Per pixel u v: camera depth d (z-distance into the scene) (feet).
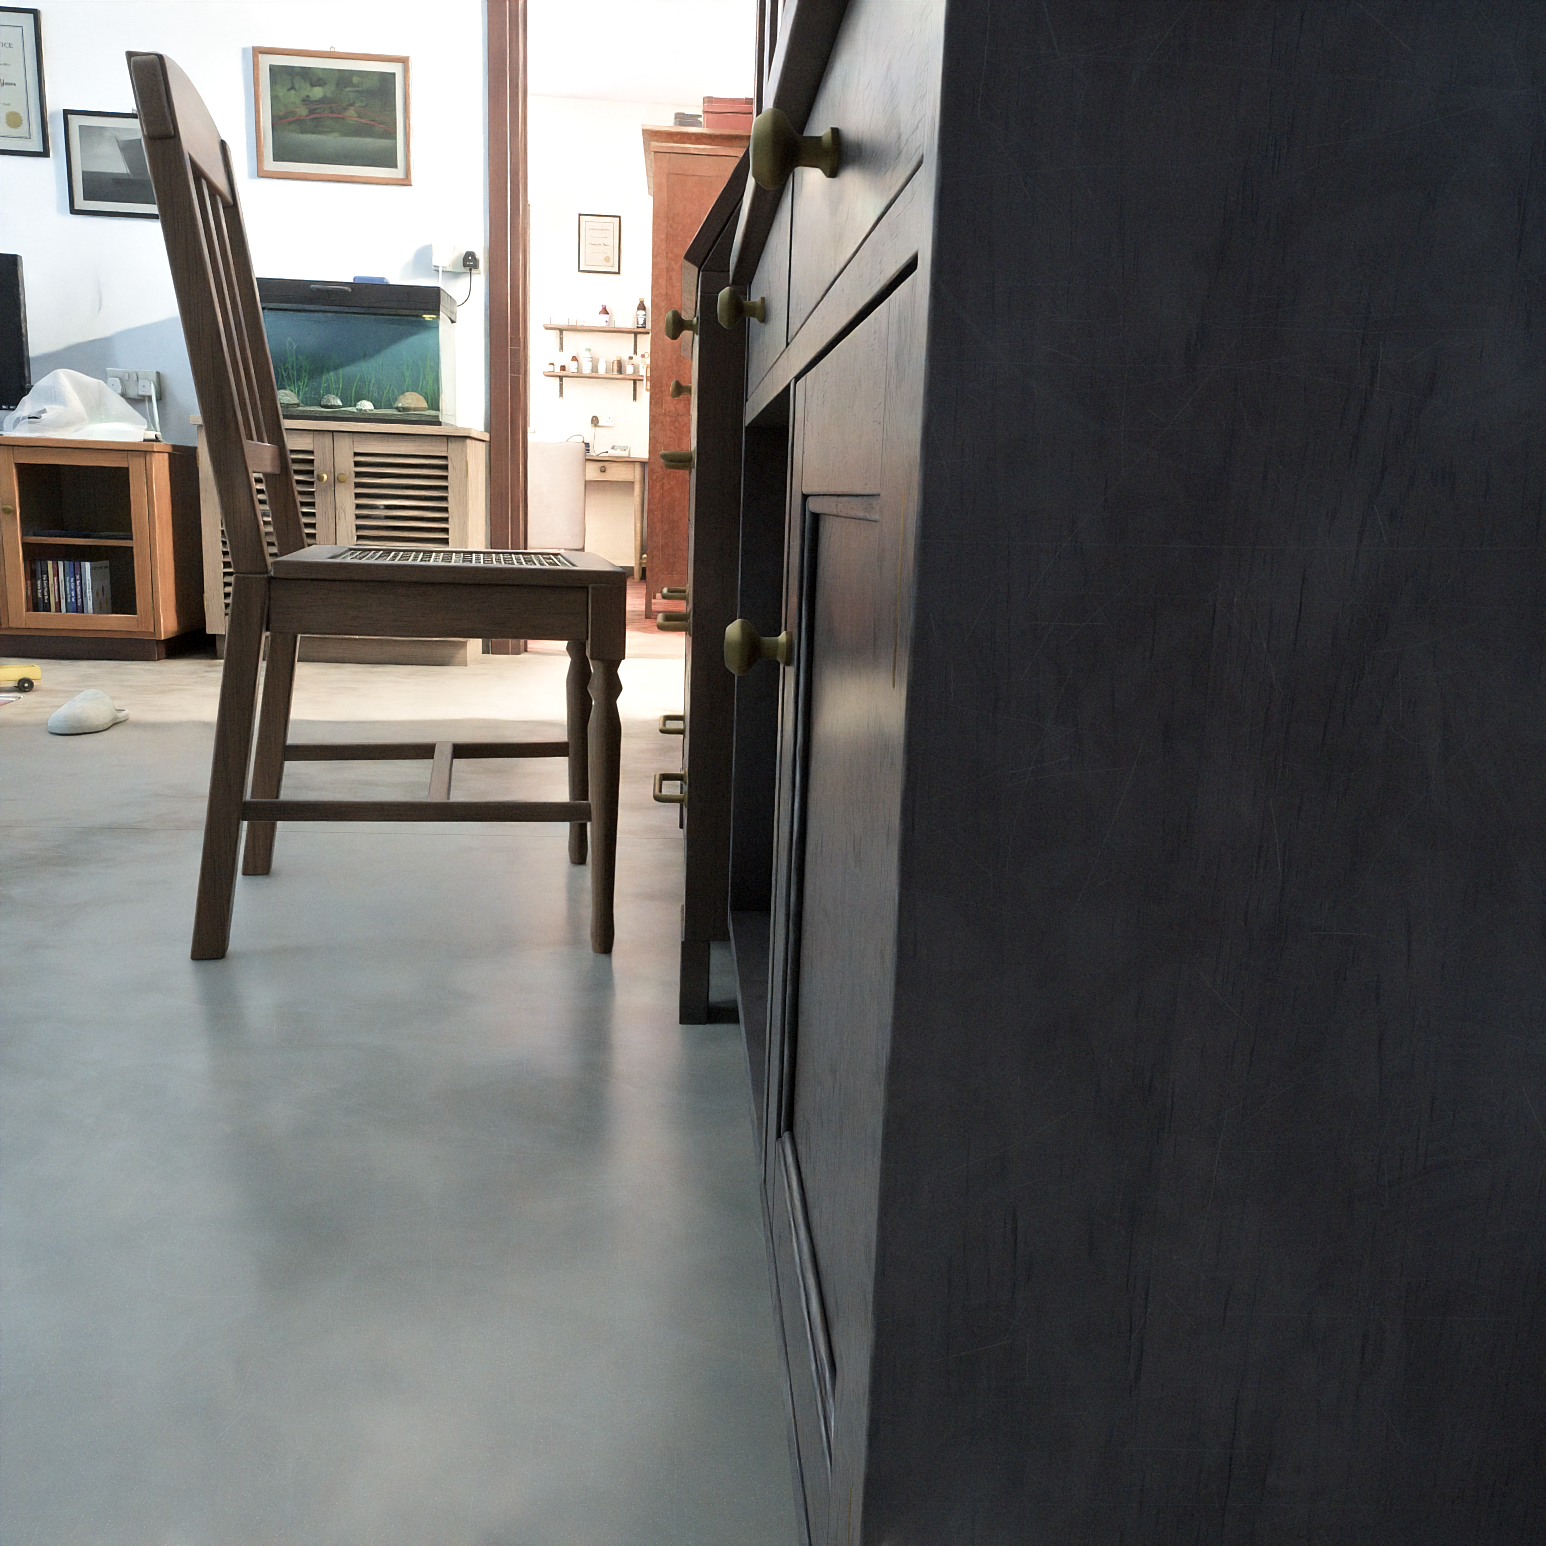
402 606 5.050
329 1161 3.686
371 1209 3.451
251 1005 4.753
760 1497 2.512
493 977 5.107
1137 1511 1.237
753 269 3.689
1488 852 1.135
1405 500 1.072
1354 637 1.091
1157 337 1.035
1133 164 1.010
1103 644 1.079
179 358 14.129
